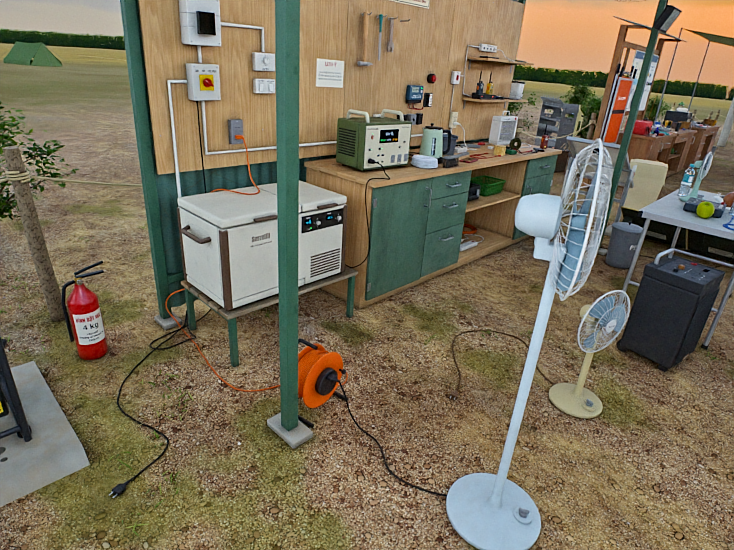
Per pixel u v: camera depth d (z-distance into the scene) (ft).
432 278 11.444
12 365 7.299
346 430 6.543
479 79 12.487
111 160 20.835
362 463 6.020
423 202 9.789
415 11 10.517
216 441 6.187
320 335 8.752
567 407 7.192
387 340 8.750
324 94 9.497
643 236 9.651
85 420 6.349
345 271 9.050
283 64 4.445
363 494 5.583
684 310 7.865
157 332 8.462
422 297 10.470
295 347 5.844
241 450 6.077
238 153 8.561
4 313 8.669
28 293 9.422
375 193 8.623
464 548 5.023
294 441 6.150
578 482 5.949
